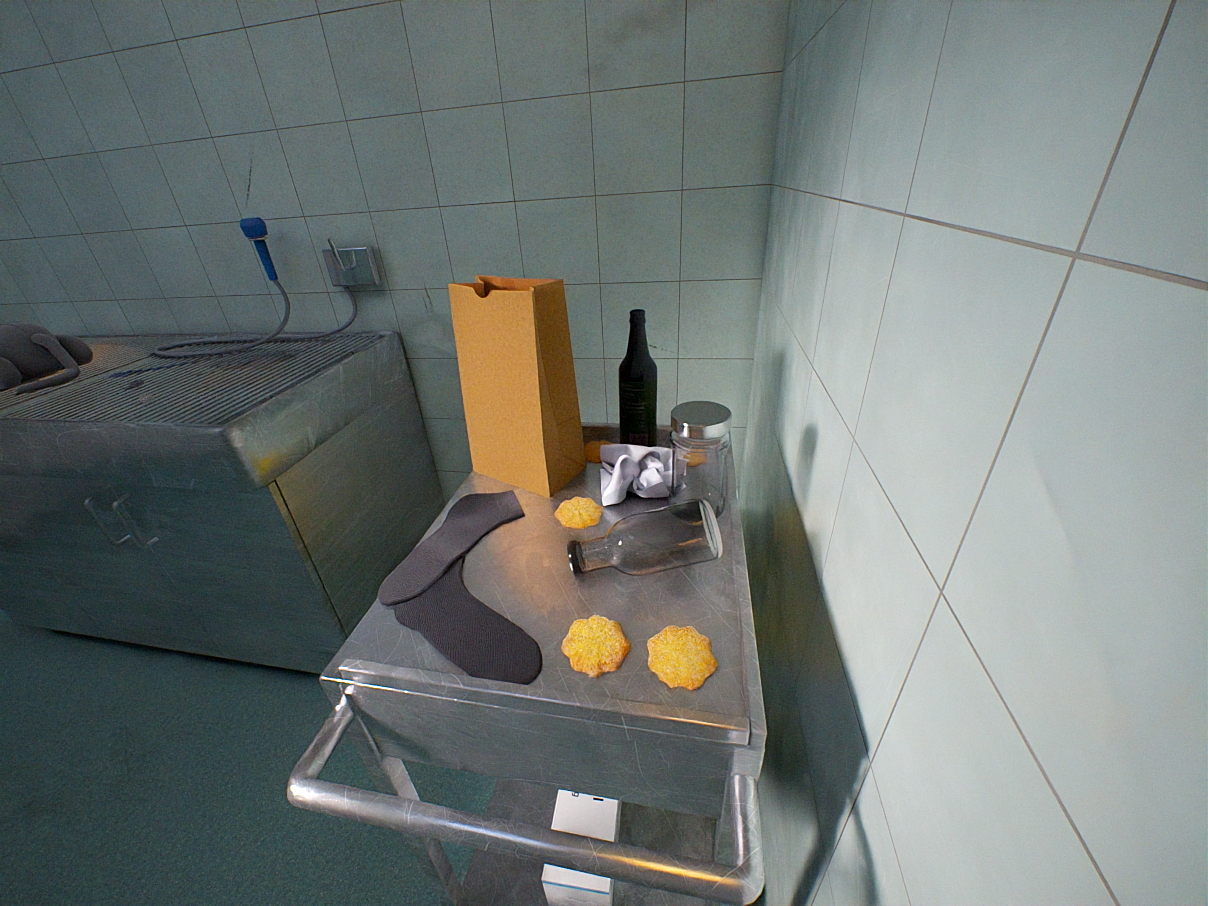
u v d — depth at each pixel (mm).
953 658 284
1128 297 178
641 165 1078
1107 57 190
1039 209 226
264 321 1479
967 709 268
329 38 1074
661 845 806
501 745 449
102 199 1382
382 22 1040
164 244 1415
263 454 951
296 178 1243
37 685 1455
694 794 425
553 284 601
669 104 1013
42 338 1196
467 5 996
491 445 701
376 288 1351
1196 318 153
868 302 445
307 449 1062
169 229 1387
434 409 1515
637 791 442
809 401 649
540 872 785
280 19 1074
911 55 370
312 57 1099
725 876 333
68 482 1110
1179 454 157
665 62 979
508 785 903
